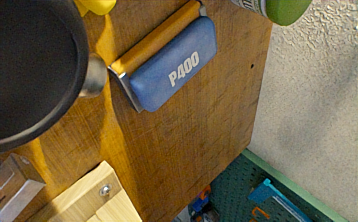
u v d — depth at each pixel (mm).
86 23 217
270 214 820
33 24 84
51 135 248
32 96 96
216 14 326
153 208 478
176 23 267
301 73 488
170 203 520
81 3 193
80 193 292
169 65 259
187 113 395
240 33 385
